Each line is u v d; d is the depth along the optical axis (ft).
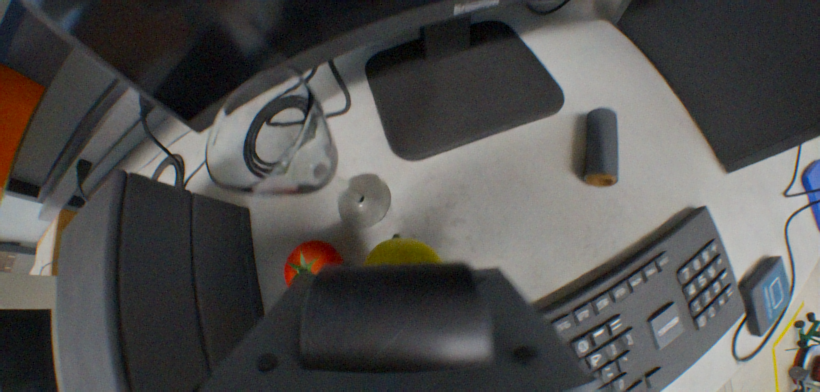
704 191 0.590
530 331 0.205
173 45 0.308
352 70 0.961
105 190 0.330
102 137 0.765
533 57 0.809
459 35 0.773
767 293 0.371
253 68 0.442
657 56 0.720
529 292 0.620
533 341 0.190
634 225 0.616
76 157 0.735
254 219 0.818
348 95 0.807
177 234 0.470
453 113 0.778
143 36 0.260
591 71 0.802
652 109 0.716
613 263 0.598
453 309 0.188
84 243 0.302
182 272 0.449
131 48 0.261
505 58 0.823
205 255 0.542
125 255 0.315
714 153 0.616
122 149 1.150
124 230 0.328
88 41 0.194
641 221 0.615
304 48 0.453
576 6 0.932
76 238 0.319
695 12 0.467
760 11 0.251
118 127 0.790
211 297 0.508
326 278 0.215
